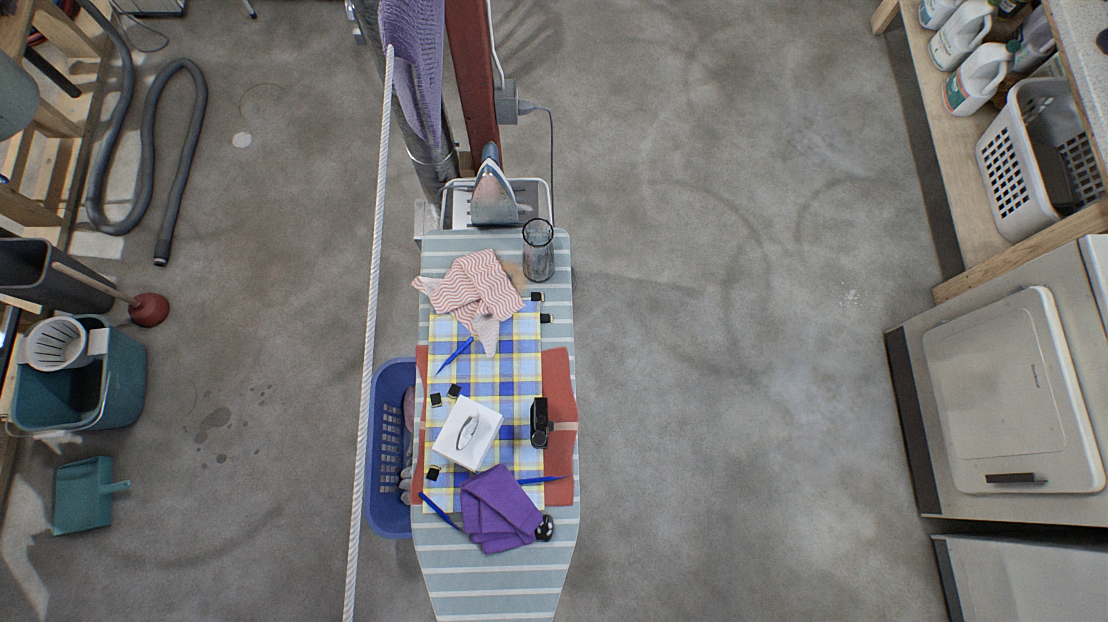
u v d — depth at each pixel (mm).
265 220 2417
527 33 2720
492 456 1292
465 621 1198
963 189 2254
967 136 2324
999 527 2111
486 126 1430
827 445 2185
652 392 2233
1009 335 1638
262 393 2206
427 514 1258
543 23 2739
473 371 1348
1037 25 2285
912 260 2414
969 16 2225
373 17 1072
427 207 1983
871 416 2220
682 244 2418
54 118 2340
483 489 1236
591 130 2572
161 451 2138
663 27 2744
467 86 1291
